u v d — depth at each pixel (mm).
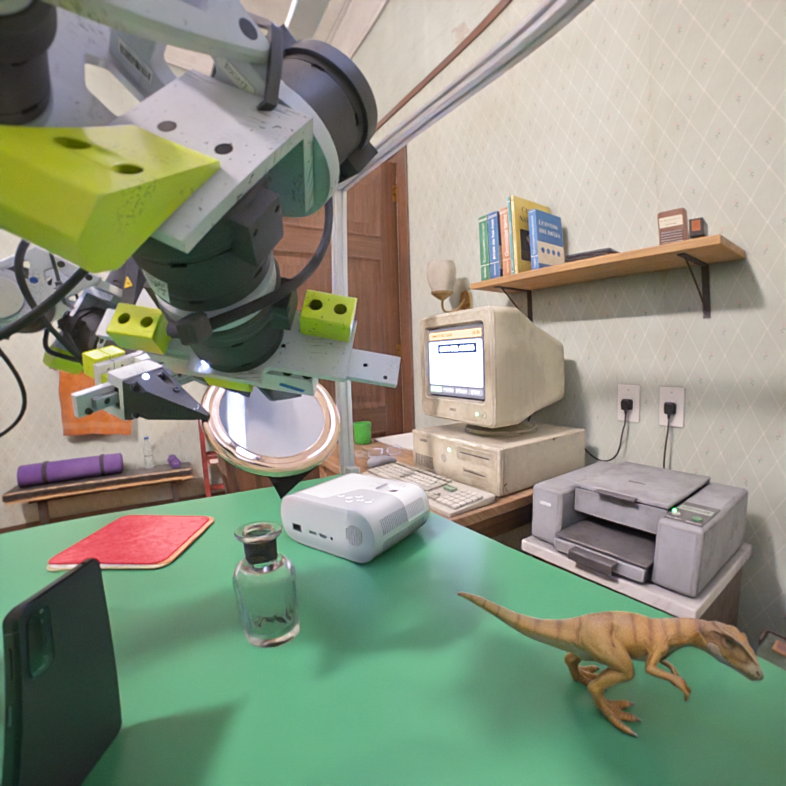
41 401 2237
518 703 305
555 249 1268
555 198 1332
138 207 96
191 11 106
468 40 1570
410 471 1226
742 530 811
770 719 280
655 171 1025
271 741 273
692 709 286
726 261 902
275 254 1830
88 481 2209
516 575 523
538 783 239
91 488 2213
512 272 1278
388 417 2243
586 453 1325
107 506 2473
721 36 869
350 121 169
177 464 2548
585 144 1199
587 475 1024
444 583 513
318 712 301
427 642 394
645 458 1144
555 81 1255
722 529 713
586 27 1137
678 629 272
